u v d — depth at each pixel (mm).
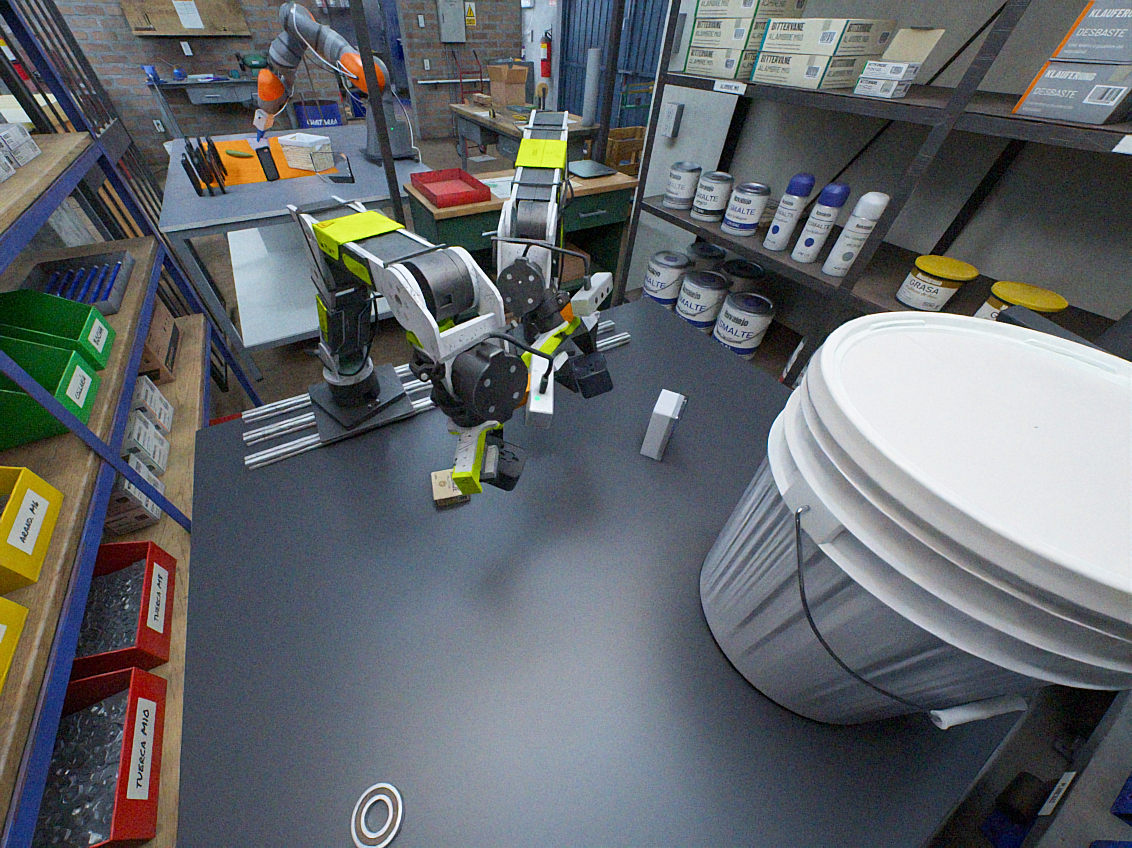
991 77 1013
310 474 750
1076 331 924
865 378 342
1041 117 724
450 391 354
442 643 550
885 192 1266
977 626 272
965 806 954
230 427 832
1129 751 701
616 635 560
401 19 5715
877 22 949
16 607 471
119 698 625
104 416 724
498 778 453
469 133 3823
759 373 983
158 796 573
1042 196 1005
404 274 323
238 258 2831
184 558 824
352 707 498
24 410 643
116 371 813
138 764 560
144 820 538
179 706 648
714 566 542
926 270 932
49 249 1293
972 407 318
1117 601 209
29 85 4269
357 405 817
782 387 946
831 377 322
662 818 432
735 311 1390
